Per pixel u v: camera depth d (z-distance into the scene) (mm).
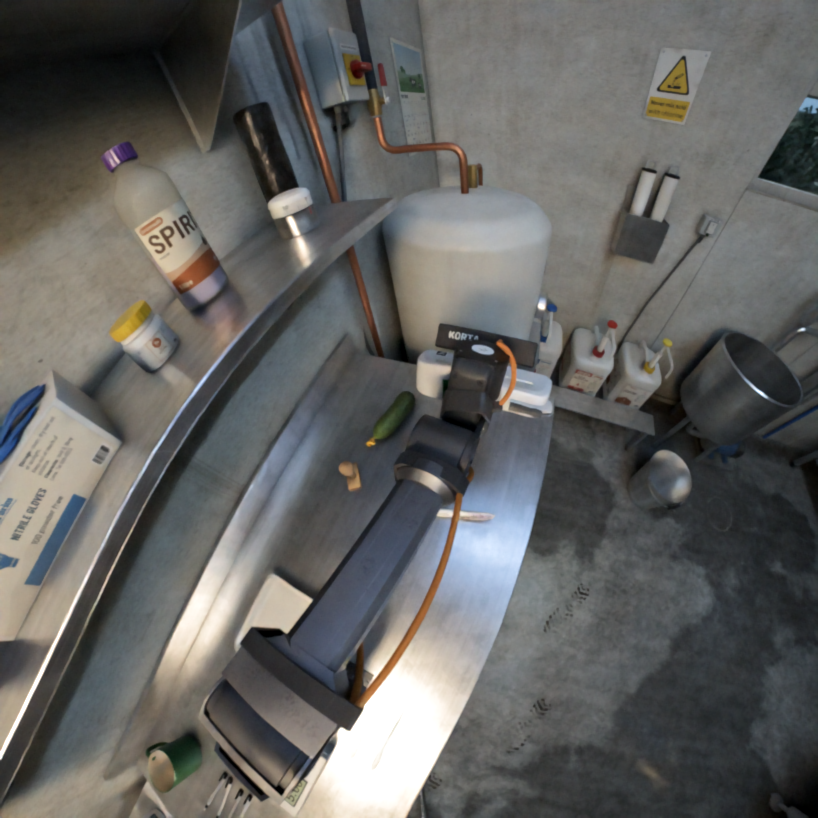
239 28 160
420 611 147
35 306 157
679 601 792
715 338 882
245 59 219
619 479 1236
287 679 115
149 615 345
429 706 331
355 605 153
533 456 562
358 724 324
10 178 96
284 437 633
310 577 507
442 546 502
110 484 153
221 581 512
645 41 291
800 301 492
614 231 856
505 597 422
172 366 216
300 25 243
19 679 68
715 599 719
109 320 243
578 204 853
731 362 672
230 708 102
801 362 616
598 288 1121
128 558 312
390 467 615
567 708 701
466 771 630
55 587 108
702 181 492
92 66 100
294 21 231
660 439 1192
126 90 137
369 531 192
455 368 246
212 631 452
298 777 77
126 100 143
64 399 130
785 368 586
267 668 119
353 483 592
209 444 453
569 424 1488
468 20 433
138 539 331
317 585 496
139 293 270
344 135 479
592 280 1107
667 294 911
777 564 651
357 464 618
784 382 593
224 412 471
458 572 468
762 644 508
